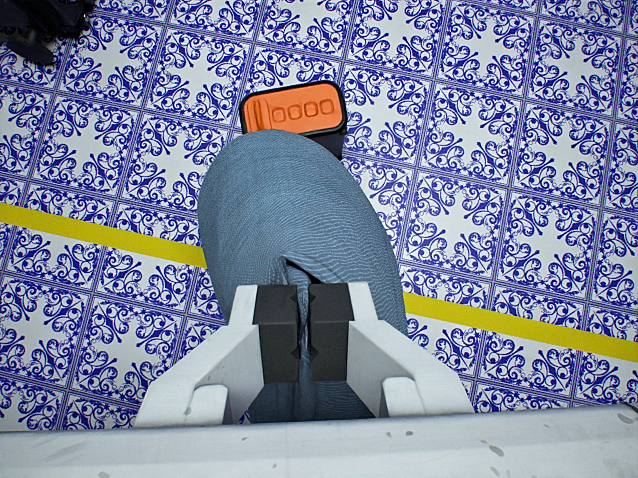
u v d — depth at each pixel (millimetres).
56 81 384
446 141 377
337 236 137
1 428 352
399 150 376
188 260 366
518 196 372
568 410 56
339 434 52
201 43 387
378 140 377
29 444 51
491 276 365
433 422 54
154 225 370
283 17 390
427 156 376
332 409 134
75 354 358
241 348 80
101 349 359
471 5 391
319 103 299
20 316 362
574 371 356
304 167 182
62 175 375
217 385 68
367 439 51
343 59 385
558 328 360
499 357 358
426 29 388
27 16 341
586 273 365
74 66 385
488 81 383
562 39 387
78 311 362
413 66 385
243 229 146
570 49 386
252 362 86
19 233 369
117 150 377
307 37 388
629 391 355
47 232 369
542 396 354
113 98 382
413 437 51
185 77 384
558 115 380
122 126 379
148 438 52
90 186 373
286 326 86
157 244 368
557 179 374
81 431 53
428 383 69
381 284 162
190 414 63
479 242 368
